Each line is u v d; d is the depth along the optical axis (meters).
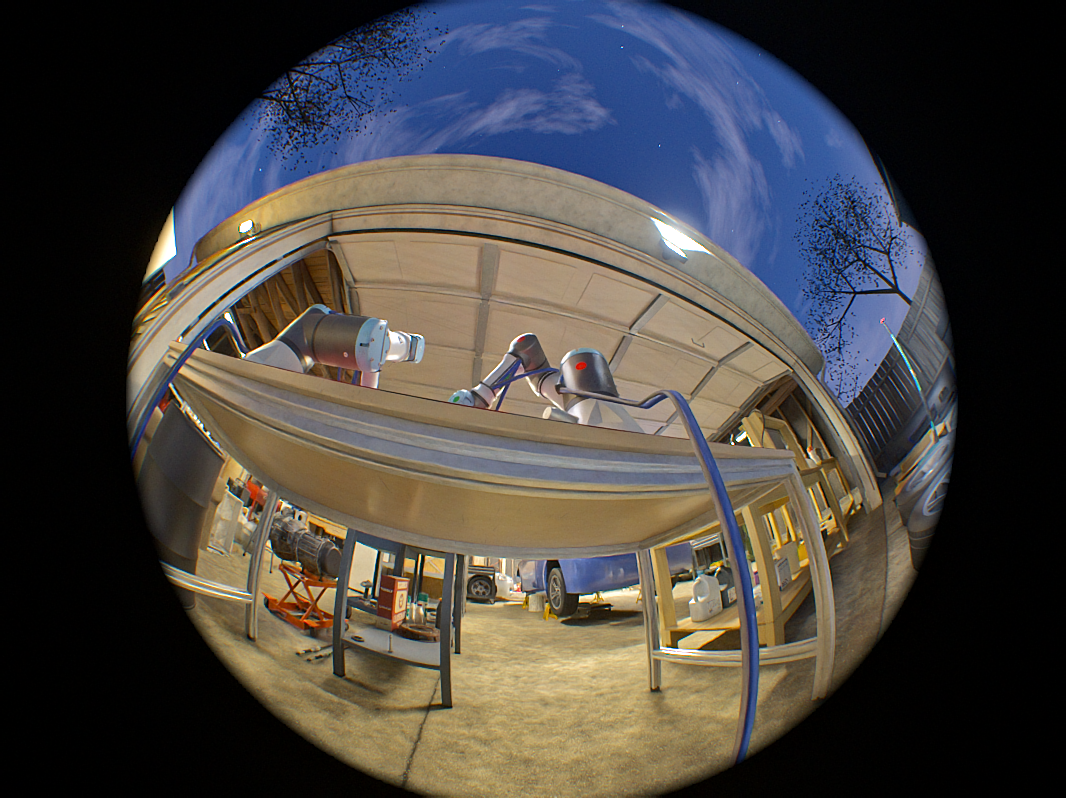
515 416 0.214
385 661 0.473
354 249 1.102
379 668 0.386
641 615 1.767
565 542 0.649
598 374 0.354
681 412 0.174
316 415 0.162
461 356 2.056
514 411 2.624
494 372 0.538
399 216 1.006
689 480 0.230
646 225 1.266
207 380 0.090
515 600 4.792
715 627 0.496
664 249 1.286
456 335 1.887
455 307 1.699
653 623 0.573
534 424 0.214
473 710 0.285
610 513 0.415
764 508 1.379
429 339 1.901
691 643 0.670
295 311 1.939
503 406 2.558
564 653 0.970
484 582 4.350
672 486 0.223
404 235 1.066
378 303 1.584
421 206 0.994
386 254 1.205
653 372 2.239
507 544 0.663
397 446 0.169
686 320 1.648
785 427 1.383
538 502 0.342
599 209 1.213
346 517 0.567
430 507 0.380
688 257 1.401
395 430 0.178
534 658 0.894
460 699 0.344
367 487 0.331
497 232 1.176
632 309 1.648
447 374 2.196
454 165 0.968
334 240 0.958
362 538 1.279
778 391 2.938
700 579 0.827
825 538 0.656
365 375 0.511
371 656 0.463
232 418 0.195
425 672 0.502
